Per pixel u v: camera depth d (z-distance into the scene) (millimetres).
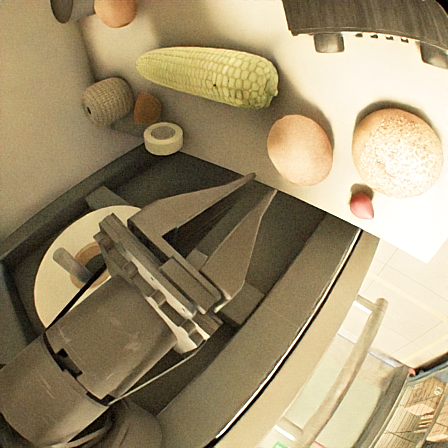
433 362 1266
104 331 106
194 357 241
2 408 69
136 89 338
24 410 73
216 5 168
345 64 142
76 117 420
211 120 283
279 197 391
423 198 160
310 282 245
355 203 196
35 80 318
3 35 213
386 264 1220
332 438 1391
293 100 195
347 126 176
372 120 141
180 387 220
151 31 237
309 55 156
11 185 377
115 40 286
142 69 233
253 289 258
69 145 438
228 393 183
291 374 197
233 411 172
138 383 225
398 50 104
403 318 1328
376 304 291
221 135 289
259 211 139
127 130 445
